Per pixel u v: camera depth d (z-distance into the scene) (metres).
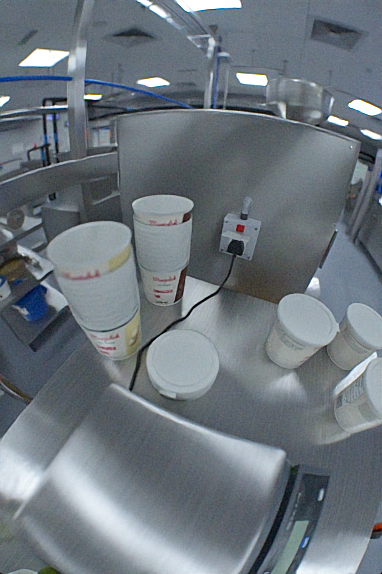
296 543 0.077
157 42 1.470
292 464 0.221
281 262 0.577
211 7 0.700
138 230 0.395
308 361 0.394
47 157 2.342
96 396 0.312
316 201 0.435
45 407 0.270
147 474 0.153
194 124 0.442
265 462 0.165
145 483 0.143
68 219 1.353
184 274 0.482
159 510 0.117
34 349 1.137
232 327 0.472
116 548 0.065
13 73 1.156
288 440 0.259
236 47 1.516
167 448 0.181
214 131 0.436
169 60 2.123
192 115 0.427
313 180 0.409
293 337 0.317
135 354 0.397
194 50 1.737
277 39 1.090
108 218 1.604
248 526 0.098
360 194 2.982
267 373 0.375
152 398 0.325
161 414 0.216
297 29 0.772
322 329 0.325
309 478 0.165
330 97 0.378
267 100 0.496
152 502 0.125
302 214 0.471
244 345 0.432
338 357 0.370
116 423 0.199
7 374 0.976
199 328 0.465
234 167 0.476
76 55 0.420
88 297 0.253
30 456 0.185
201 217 0.603
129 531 0.089
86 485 0.126
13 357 1.096
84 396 0.308
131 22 0.916
